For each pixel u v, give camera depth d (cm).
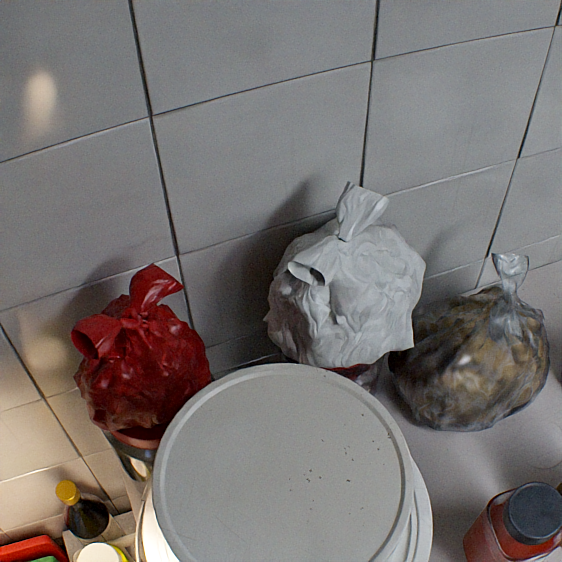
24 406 96.2
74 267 77.9
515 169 91.3
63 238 73.8
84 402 100.6
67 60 57.2
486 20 68.8
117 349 74.8
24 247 72.7
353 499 59.8
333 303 74.5
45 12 52.7
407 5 64.3
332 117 73.3
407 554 68.4
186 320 93.2
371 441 62.3
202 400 64.2
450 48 70.5
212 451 62.0
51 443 106.8
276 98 68.7
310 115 72.0
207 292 90.0
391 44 67.7
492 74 75.5
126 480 97.9
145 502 70.8
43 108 60.1
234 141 71.4
